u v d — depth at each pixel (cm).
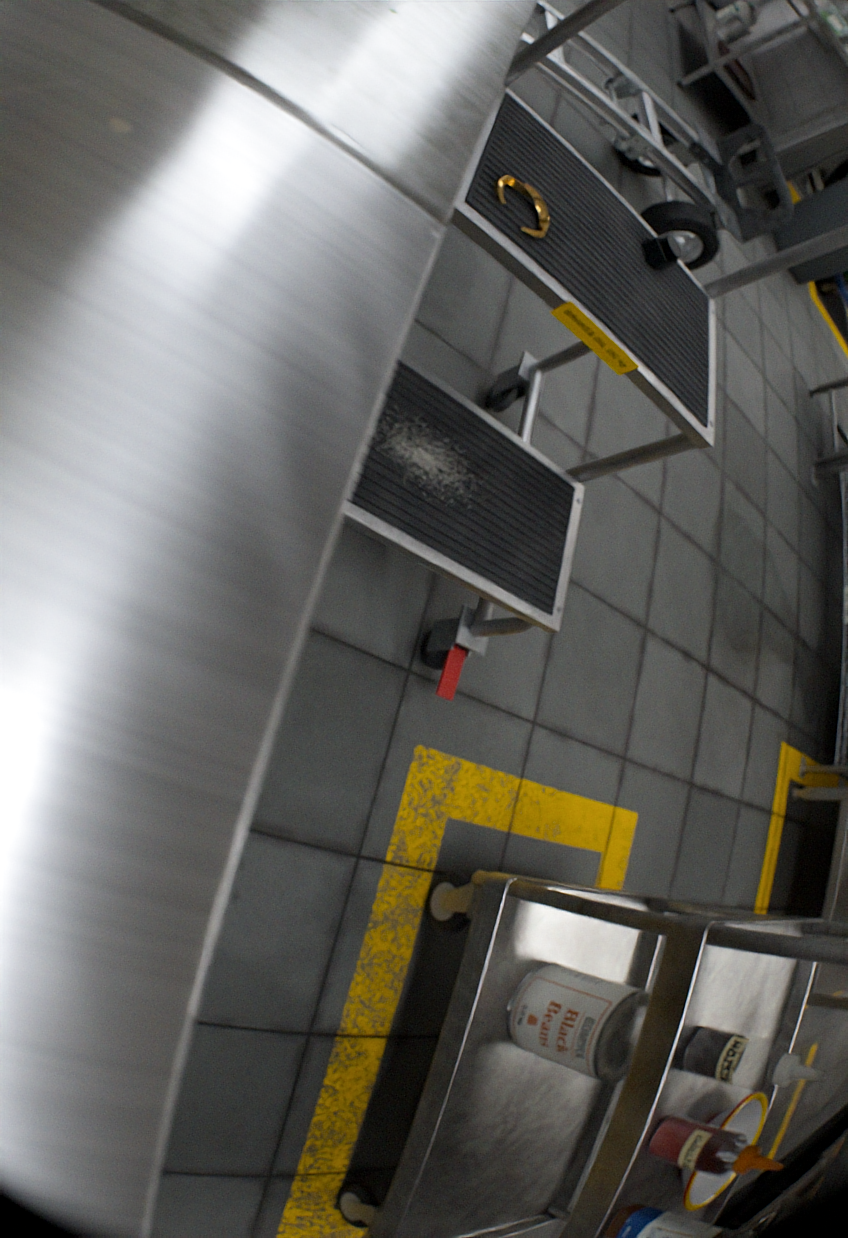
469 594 116.1
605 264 70.5
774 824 179.2
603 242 71.1
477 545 81.0
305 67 9.0
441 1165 73.6
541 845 117.8
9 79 6.0
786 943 53.6
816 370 269.4
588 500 140.8
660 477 160.8
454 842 106.0
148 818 6.2
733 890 160.2
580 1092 92.7
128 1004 5.6
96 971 5.5
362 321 8.9
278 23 8.8
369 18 10.1
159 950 5.9
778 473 212.8
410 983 96.1
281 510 7.7
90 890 5.7
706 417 78.6
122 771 6.1
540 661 124.4
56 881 5.5
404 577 108.2
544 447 134.6
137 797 6.2
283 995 83.1
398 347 9.2
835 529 246.7
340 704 97.5
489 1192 77.3
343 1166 80.7
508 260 61.8
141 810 6.2
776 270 80.1
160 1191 62.0
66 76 6.5
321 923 89.2
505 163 62.7
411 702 105.3
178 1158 66.0
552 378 140.2
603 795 130.3
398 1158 86.9
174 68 7.5
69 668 6.0
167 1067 5.6
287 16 8.9
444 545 77.8
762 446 207.2
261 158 8.2
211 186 7.7
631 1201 53.9
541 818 118.8
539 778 119.9
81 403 6.4
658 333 75.0
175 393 7.1
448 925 93.9
